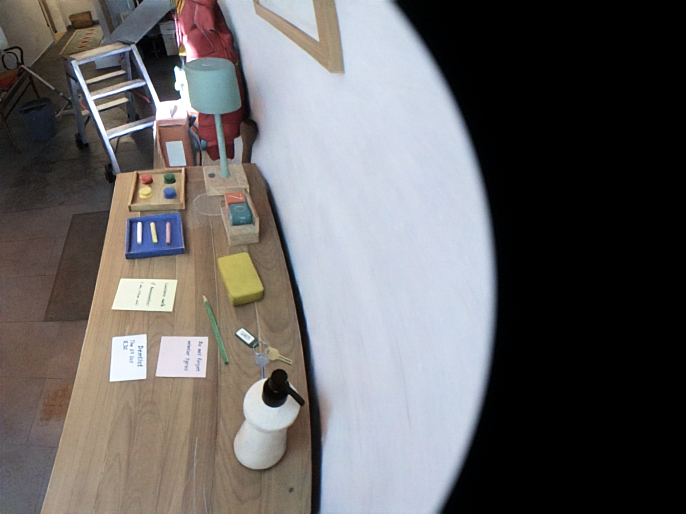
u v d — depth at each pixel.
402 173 0.210
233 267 0.681
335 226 0.414
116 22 4.813
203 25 0.843
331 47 0.263
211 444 0.514
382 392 0.269
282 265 0.677
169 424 0.560
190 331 0.658
